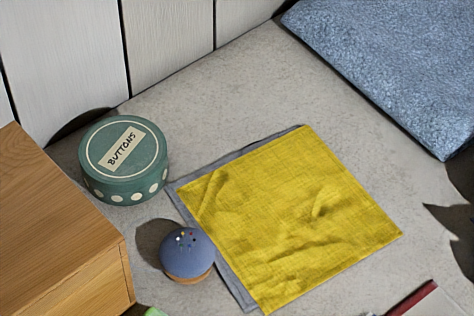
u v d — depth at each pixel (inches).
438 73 45.17
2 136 35.70
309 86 45.59
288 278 38.00
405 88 43.11
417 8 48.56
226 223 39.88
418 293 37.53
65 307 32.83
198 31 45.21
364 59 44.59
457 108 42.25
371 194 41.13
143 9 41.00
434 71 45.26
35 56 38.06
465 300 37.42
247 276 38.06
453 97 43.36
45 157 35.01
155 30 42.71
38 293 30.97
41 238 32.50
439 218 40.25
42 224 32.91
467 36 47.17
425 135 42.10
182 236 37.73
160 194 41.03
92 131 41.07
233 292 37.57
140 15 41.15
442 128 41.58
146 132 41.06
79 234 32.64
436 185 41.50
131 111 44.36
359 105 44.77
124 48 42.40
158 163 39.89
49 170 34.58
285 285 37.78
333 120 44.09
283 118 44.15
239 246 39.08
